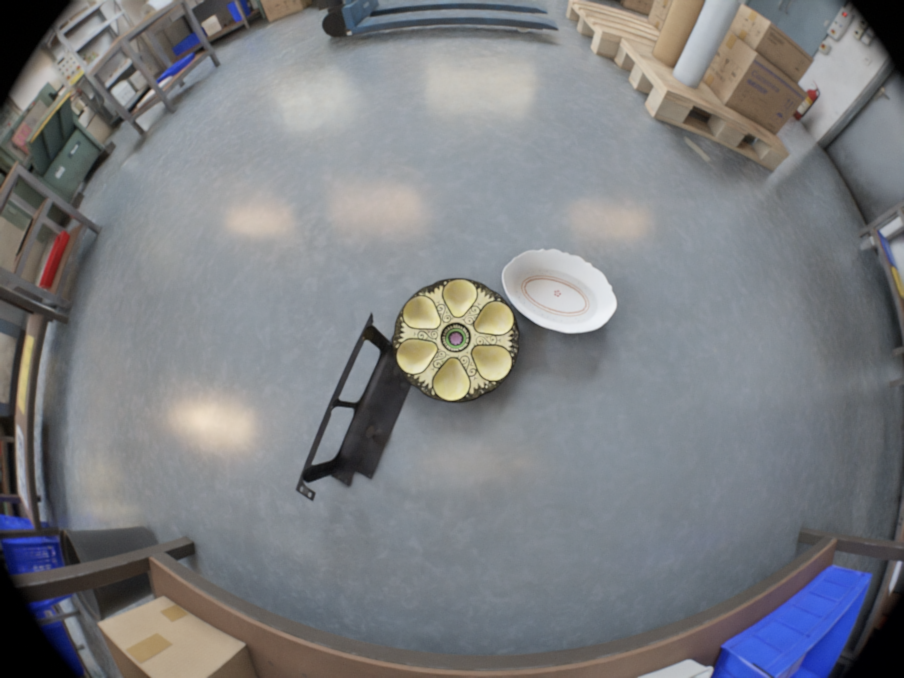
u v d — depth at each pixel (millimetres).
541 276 593
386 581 442
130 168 924
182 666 124
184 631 202
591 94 815
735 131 685
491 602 427
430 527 475
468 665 283
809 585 200
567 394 537
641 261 612
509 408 533
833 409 470
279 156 749
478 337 547
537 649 385
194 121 942
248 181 727
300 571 441
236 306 604
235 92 977
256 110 870
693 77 631
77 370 565
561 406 531
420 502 489
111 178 951
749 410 504
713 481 467
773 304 578
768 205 692
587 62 909
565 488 489
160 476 482
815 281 602
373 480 500
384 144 731
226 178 745
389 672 261
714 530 432
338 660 264
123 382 553
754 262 617
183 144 877
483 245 625
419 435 523
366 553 459
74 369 567
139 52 1032
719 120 701
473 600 429
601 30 815
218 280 628
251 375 557
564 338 566
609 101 806
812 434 461
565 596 423
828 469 416
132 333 598
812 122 965
